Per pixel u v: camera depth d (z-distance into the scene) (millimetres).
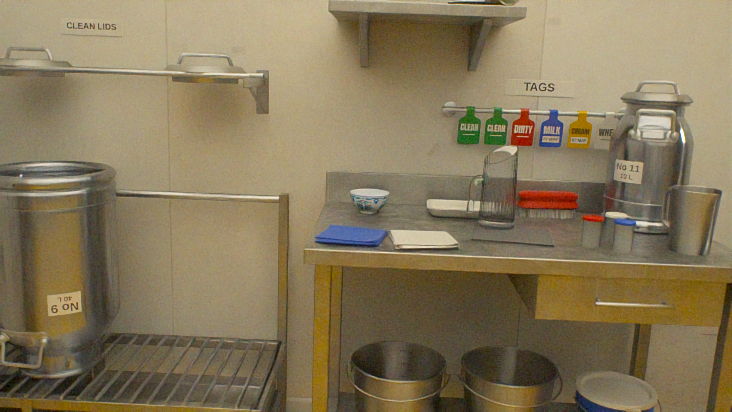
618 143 1880
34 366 1815
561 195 2006
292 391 2365
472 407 1887
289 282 2284
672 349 2289
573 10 2077
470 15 1744
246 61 2139
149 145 2204
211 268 2283
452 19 1872
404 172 2195
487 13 1742
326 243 1639
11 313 1807
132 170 2223
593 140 2155
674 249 1678
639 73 2109
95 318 1891
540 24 2088
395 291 2279
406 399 1820
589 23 2083
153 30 2129
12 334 1820
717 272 1564
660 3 2064
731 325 1615
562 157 2169
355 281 2276
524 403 1812
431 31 2103
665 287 1607
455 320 2293
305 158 2196
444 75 2129
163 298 2310
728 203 2182
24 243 1761
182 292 2303
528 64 2114
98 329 1920
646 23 2078
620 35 2087
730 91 2111
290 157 2197
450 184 2128
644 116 1840
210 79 1921
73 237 1803
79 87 2173
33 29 2140
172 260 2282
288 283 2285
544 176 2184
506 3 1790
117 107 2182
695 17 2069
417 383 1814
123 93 2172
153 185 2231
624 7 2070
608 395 1890
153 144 2203
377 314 2297
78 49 2148
